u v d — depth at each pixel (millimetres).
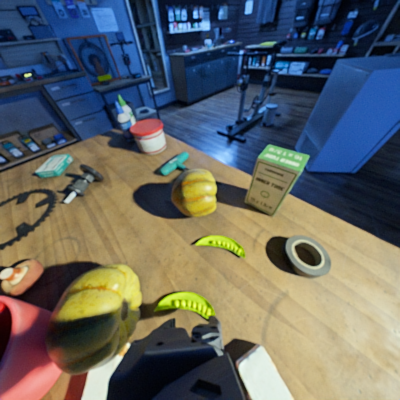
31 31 1656
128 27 2252
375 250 227
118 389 73
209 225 280
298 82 3357
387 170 1488
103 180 398
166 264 238
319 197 1334
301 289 202
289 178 210
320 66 2980
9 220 329
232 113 2799
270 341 171
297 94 3210
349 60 1171
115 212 320
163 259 244
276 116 2551
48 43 1807
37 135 1981
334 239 243
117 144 530
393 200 1251
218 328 100
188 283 218
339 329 173
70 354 121
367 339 166
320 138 1388
